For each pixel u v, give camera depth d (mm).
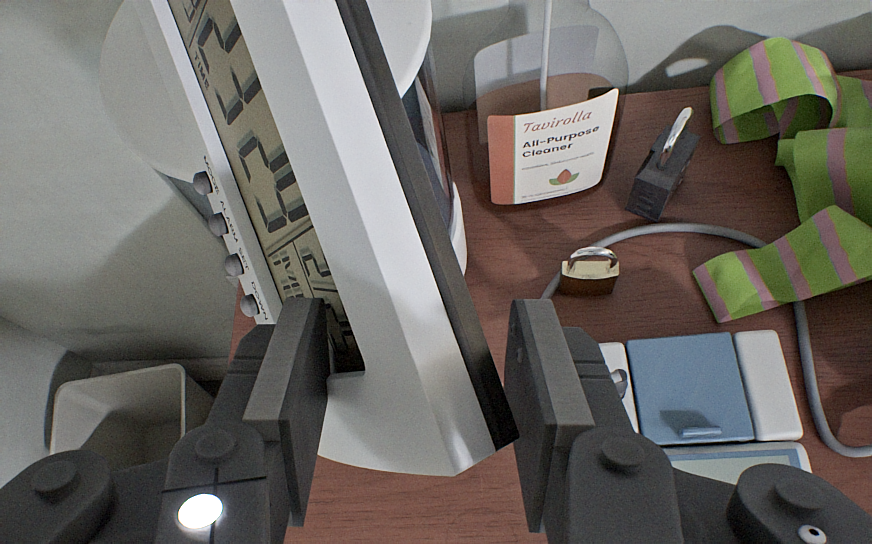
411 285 98
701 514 77
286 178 115
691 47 530
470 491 463
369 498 475
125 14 321
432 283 100
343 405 120
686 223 496
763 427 393
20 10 512
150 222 829
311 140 98
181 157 282
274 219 127
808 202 472
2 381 1165
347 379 115
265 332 113
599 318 489
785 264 465
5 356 1175
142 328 1211
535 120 420
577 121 425
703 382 409
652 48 532
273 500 85
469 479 466
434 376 99
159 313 1135
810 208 475
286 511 94
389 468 114
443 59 550
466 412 101
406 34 282
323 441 137
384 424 110
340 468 487
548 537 91
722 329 469
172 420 1459
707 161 518
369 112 98
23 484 77
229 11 111
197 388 1247
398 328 98
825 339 454
